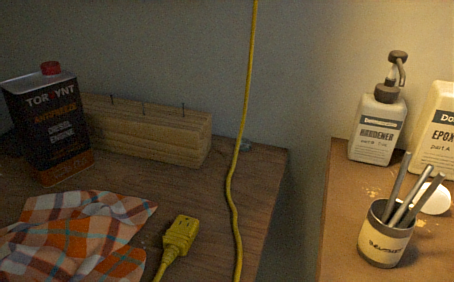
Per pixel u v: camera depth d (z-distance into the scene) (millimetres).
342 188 588
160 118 688
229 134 812
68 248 499
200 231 557
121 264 495
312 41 647
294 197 851
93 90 866
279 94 722
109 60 806
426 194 404
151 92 817
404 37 598
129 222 560
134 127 679
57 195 597
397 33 598
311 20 629
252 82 726
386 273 446
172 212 591
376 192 581
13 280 422
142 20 728
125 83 826
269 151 761
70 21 783
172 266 499
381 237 427
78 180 653
